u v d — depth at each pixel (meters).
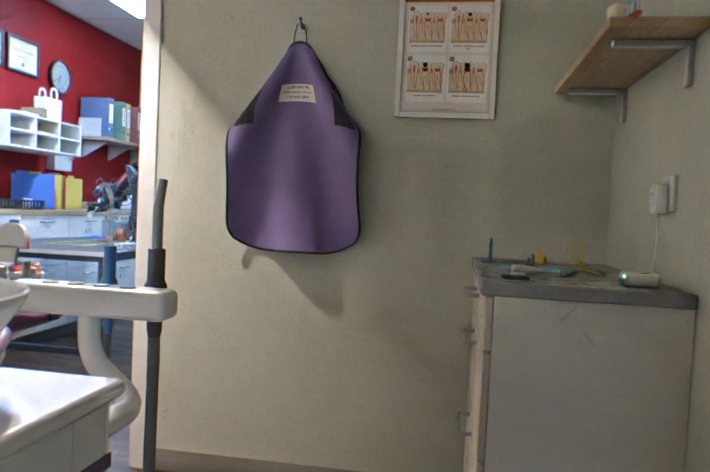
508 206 2.100
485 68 2.088
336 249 2.182
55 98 4.868
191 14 2.257
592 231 2.059
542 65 2.067
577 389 1.311
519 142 2.087
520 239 2.097
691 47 1.353
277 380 2.251
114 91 5.686
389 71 2.149
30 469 0.496
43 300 0.879
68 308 0.873
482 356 1.344
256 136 2.167
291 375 2.242
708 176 1.247
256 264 2.249
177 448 2.322
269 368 2.254
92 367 0.863
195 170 2.274
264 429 2.265
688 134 1.369
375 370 2.192
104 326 0.943
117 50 5.699
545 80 2.067
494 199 2.107
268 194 2.215
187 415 2.311
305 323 2.227
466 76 2.099
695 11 1.368
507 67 2.086
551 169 2.074
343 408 2.215
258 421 2.267
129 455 2.351
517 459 1.336
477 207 2.117
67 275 4.412
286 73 2.161
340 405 2.216
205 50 2.253
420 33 2.119
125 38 5.686
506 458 1.340
